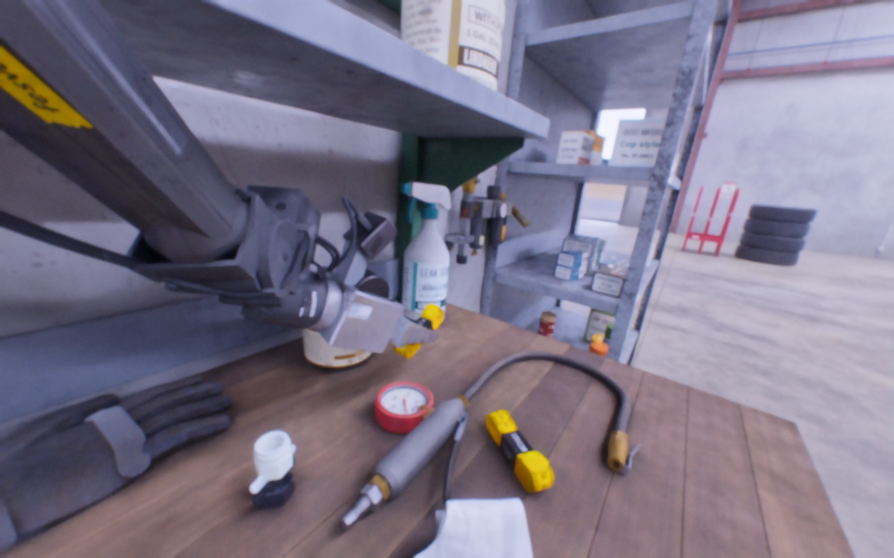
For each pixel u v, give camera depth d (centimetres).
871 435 181.5
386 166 68.1
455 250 96.5
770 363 254.7
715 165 1049.5
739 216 1038.3
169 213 15.6
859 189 884.3
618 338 91.6
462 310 72.1
